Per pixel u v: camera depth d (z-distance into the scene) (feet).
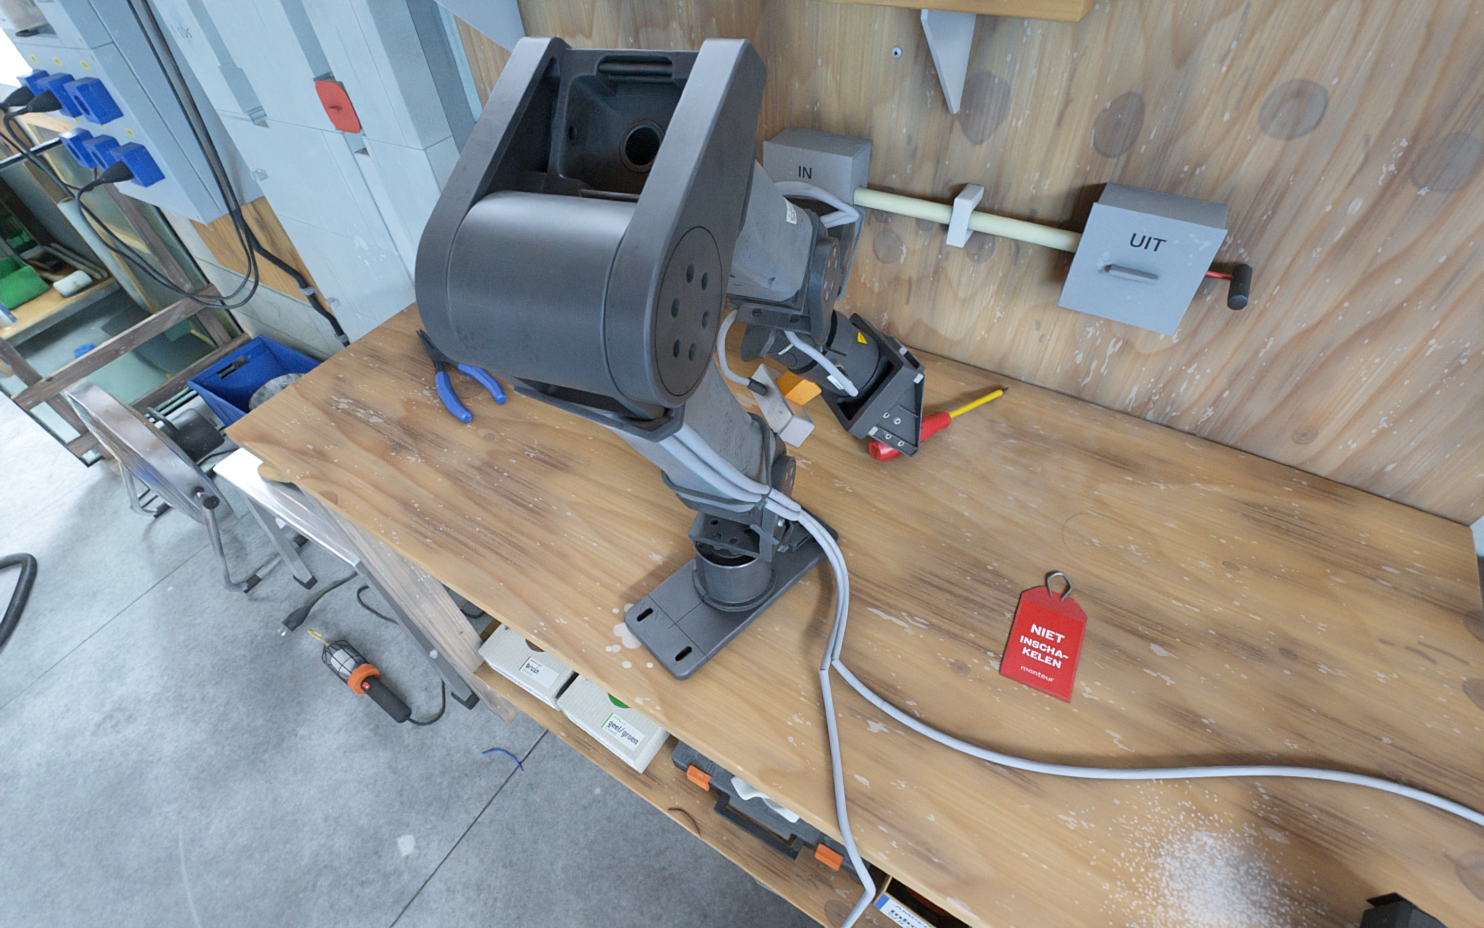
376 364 2.601
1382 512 1.748
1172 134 1.529
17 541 6.064
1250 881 1.221
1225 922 1.181
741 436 1.168
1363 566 1.644
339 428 2.356
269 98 3.213
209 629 5.202
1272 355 1.727
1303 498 1.802
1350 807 1.284
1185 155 1.543
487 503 2.049
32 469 6.768
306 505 3.937
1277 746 1.378
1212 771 1.339
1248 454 1.925
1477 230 1.311
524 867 3.878
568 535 1.937
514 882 3.828
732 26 1.959
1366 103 1.288
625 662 1.650
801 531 1.796
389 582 3.075
